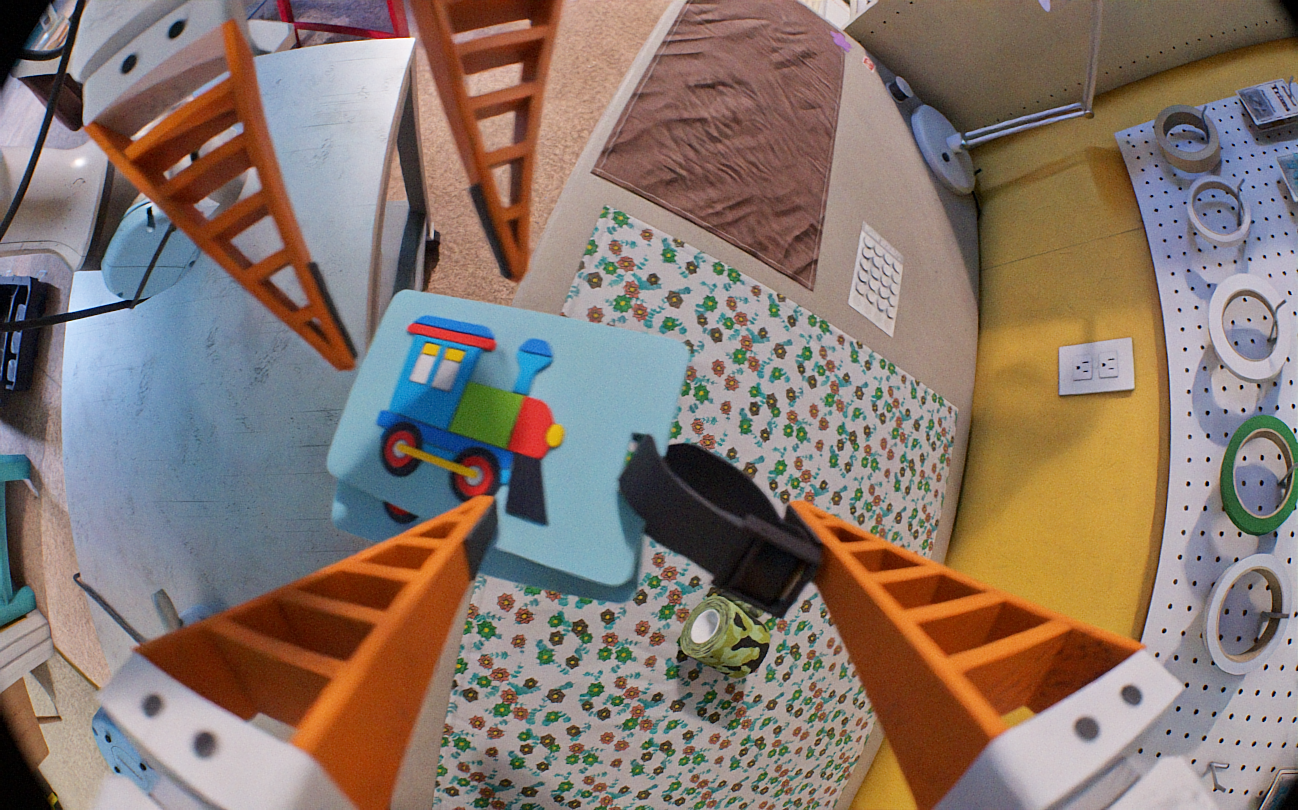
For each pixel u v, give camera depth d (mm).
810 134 454
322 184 325
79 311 103
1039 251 512
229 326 285
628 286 352
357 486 115
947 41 477
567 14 1104
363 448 119
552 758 298
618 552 106
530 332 127
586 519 109
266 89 283
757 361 398
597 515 110
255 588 281
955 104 592
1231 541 168
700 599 362
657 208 367
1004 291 566
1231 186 166
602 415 118
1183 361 267
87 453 185
